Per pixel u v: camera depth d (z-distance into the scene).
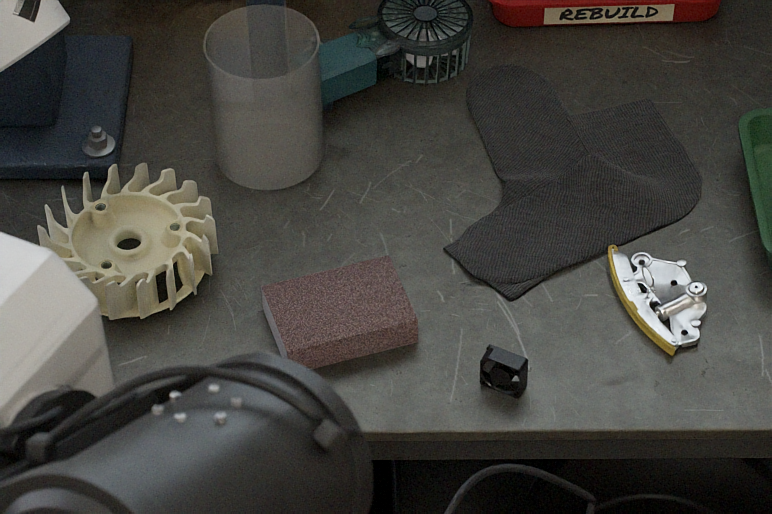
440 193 1.708
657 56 1.819
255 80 1.751
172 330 1.611
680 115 1.768
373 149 1.744
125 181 1.721
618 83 1.796
